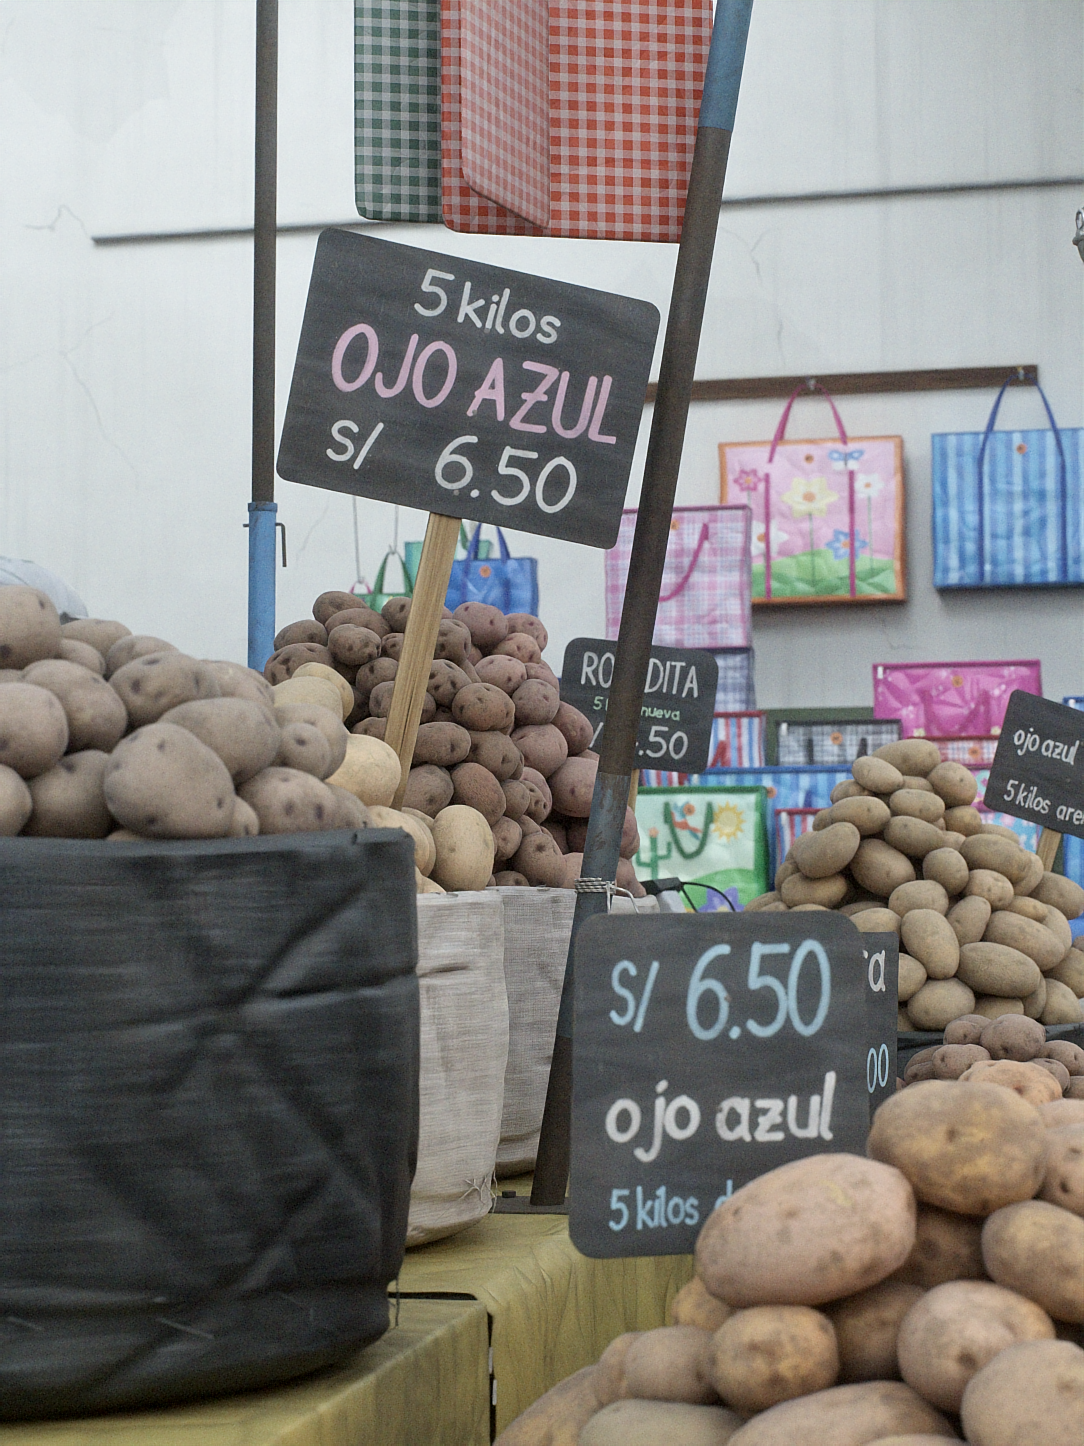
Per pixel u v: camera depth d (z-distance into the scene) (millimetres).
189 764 1586
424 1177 2209
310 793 1680
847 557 9497
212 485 10183
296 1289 1633
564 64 2539
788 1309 1462
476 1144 2274
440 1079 2220
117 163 10333
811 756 8441
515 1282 2146
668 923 1734
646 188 2551
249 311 10190
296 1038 1617
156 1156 1561
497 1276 2116
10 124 10433
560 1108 2546
